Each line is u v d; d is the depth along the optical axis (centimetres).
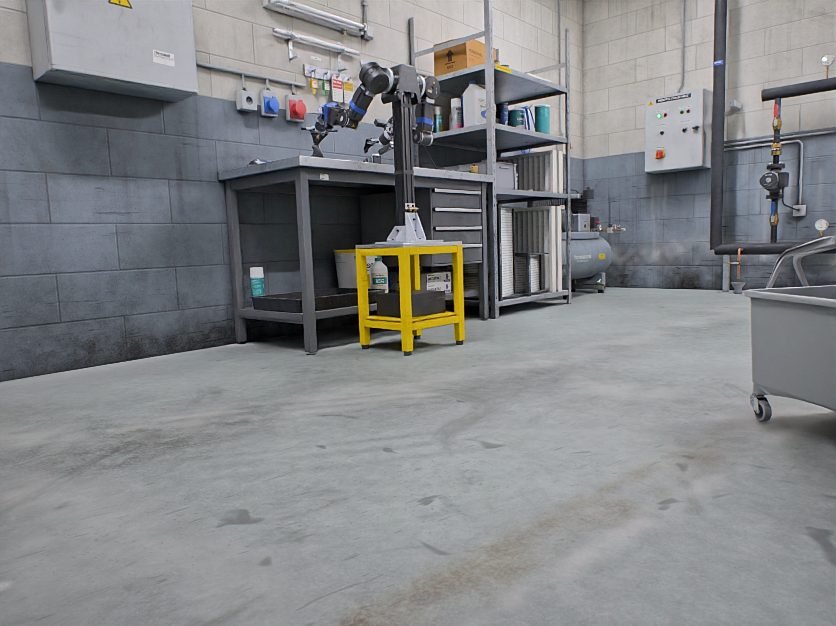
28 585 87.5
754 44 467.3
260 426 161.9
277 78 315.7
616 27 536.5
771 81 462.4
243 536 100.1
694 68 497.6
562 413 164.0
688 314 356.3
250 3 303.7
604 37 544.6
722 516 101.2
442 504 109.7
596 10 546.9
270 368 239.8
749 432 143.0
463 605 79.0
